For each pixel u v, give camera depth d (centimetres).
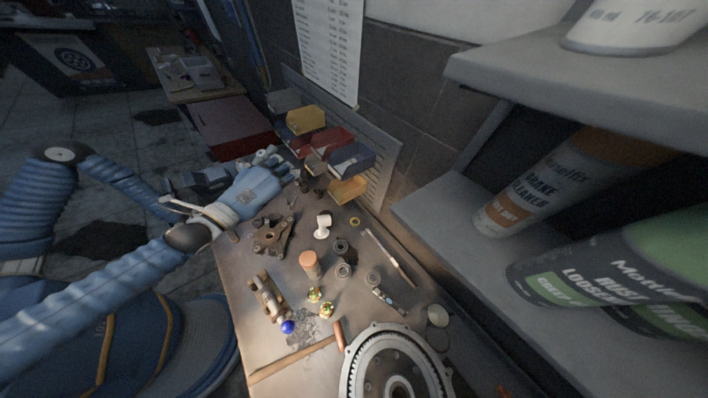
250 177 51.3
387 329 49.7
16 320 29.5
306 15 69.4
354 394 43.1
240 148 157.0
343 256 93.0
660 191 27.9
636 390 24.4
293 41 85.2
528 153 36.1
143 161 259.0
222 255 92.2
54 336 30.0
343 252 91.3
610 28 16.1
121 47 348.6
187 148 279.9
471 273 31.4
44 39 311.5
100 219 202.1
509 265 31.4
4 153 259.1
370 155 69.4
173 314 97.2
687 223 16.3
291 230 101.5
